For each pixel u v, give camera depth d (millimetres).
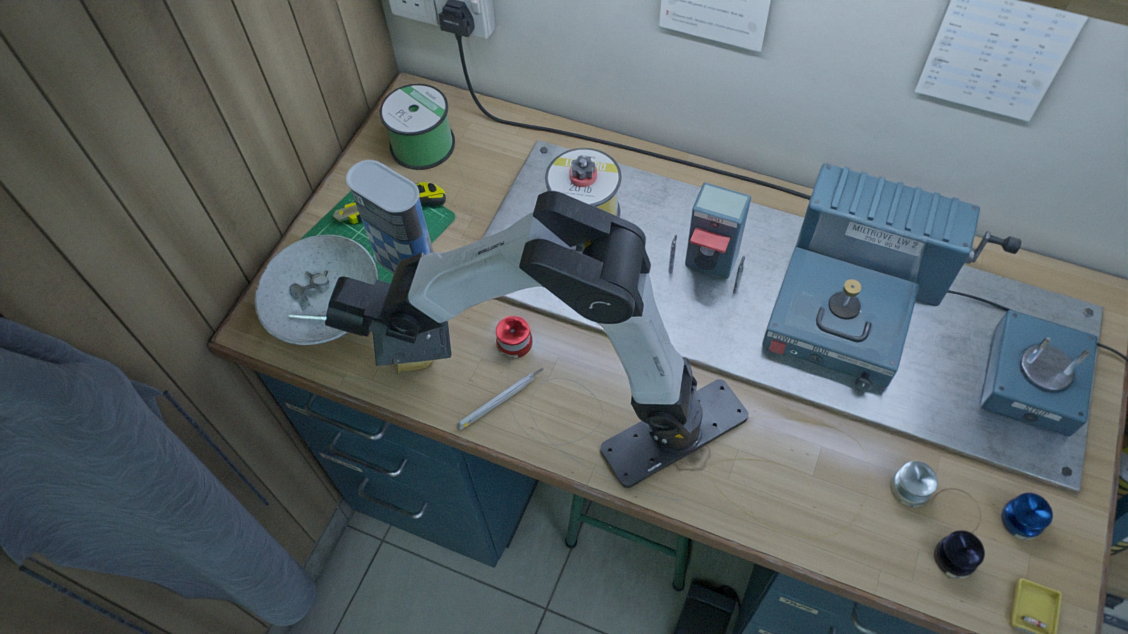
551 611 1936
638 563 1983
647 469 1185
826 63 1234
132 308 1153
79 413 929
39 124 930
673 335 1289
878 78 1220
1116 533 1335
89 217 1036
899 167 1334
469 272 933
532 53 1443
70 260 1029
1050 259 1350
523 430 1232
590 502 2060
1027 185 1267
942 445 1191
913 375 1243
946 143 1263
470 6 1362
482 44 1472
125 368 1177
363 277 1326
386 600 1958
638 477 1180
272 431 1597
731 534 1148
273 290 1316
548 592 1956
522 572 1980
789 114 1335
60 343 939
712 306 1312
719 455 1204
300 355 1305
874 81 1226
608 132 1511
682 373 1112
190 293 1256
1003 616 1083
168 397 1196
